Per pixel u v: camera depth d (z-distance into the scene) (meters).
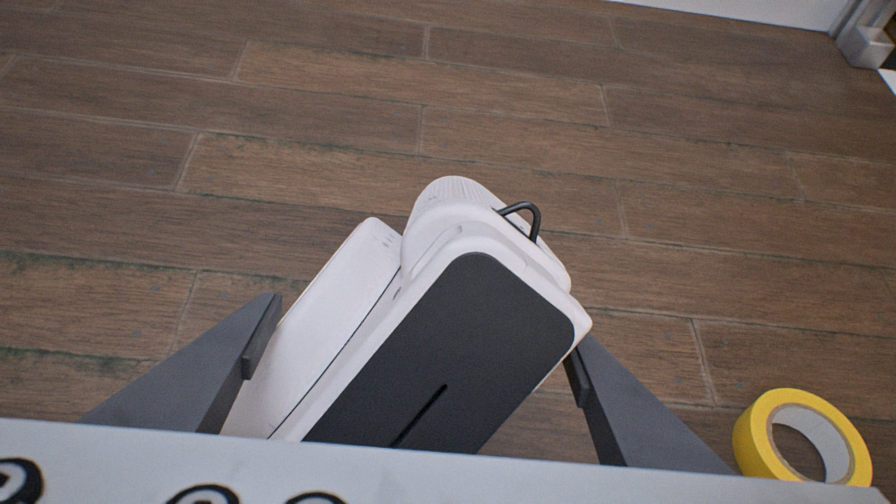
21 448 0.073
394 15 0.537
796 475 0.293
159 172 0.384
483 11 0.562
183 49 0.466
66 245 0.341
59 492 0.067
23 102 0.407
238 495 0.070
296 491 0.071
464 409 0.147
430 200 0.186
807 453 0.323
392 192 0.401
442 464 0.078
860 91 0.564
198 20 0.492
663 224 0.417
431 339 0.144
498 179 0.423
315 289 0.177
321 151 0.416
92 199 0.364
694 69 0.549
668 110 0.503
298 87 0.456
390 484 0.074
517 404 0.147
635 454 0.122
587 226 0.406
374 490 0.073
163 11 0.493
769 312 0.381
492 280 0.141
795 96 0.543
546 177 0.431
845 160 0.493
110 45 0.457
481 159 0.434
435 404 0.147
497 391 0.146
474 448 0.149
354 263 0.185
